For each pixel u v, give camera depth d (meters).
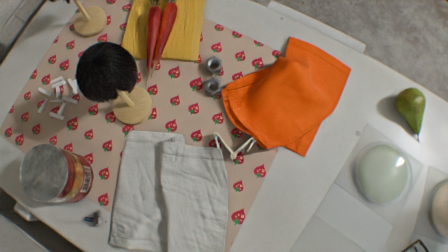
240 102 0.544
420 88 0.565
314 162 0.525
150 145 0.526
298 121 0.538
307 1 1.624
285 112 0.537
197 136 0.534
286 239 0.490
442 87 1.497
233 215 0.499
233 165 0.521
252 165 0.522
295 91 0.526
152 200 0.501
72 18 0.601
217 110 0.547
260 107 0.531
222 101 0.552
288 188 0.513
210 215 0.492
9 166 0.517
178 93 0.555
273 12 0.606
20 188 0.507
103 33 0.590
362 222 0.497
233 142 0.532
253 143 0.532
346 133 0.539
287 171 0.521
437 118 0.548
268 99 0.527
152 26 0.553
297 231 0.494
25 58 0.579
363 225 0.495
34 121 0.540
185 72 0.566
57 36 0.590
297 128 0.535
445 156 0.527
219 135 0.509
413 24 1.604
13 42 0.788
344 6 1.621
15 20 0.754
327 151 0.530
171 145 0.506
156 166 0.516
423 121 0.546
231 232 0.492
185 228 0.478
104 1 0.612
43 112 0.545
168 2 0.600
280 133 0.531
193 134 0.535
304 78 0.514
